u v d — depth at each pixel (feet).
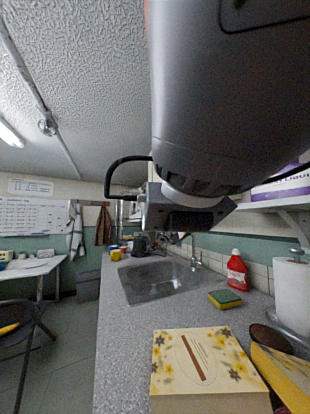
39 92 1.792
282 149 0.178
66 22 1.165
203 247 2.581
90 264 5.471
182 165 0.235
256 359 0.706
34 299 4.627
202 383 0.606
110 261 2.873
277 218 1.491
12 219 4.495
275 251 1.499
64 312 4.184
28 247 4.660
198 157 0.207
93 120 2.287
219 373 0.638
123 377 0.726
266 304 1.365
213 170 0.218
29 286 4.601
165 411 0.576
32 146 3.067
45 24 1.177
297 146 0.178
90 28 1.202
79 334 3.362
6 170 4.479
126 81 1.655
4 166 4.159
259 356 0.697
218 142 0.178
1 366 2.619
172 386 0.606
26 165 4.089
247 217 1.804
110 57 1.413
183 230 0.439
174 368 0.679
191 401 0.577
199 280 2.122
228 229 2.075
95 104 1.977
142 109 2.066
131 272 2.458
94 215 5.668
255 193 1.247
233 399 0.569
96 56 1.405
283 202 0.872
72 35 1.246
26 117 2.219
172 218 0.405
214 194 0.292
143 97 1.867
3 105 1.990
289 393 0.525
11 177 4.590
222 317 1.181
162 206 0.391
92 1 1.055
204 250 2.545
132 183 6.013
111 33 1.234
